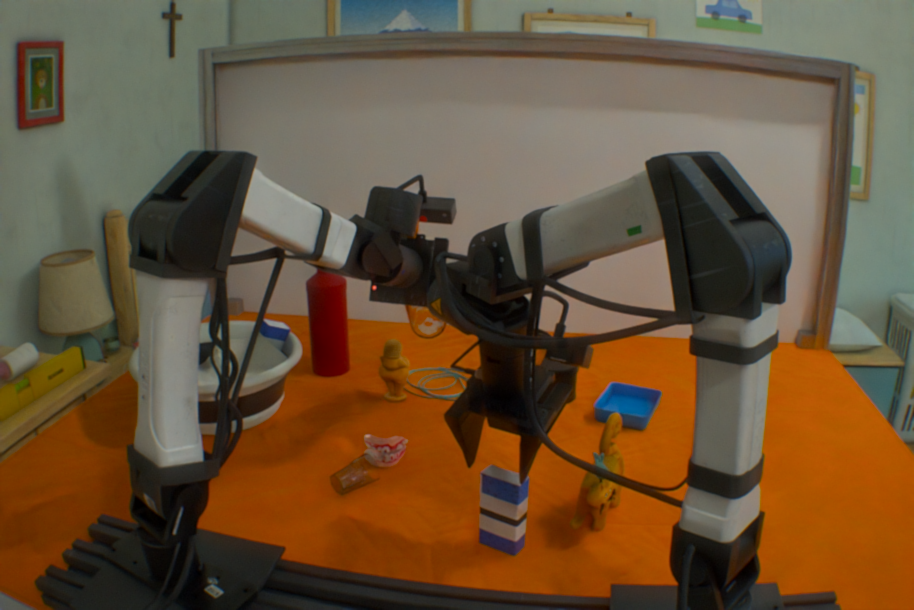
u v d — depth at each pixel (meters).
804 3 2.288
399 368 1.201
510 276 0.645
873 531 0.766
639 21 2.430
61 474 0.905
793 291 1.450
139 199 2.214
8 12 1.406
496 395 0.731
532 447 0.710
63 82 1.691
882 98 2.327
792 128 1.349
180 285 0.588
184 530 0.615
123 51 1.996
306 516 0.870
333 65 1.488
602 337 0.510
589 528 0.849
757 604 0.600
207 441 1.052
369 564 0.778
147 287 0.592
